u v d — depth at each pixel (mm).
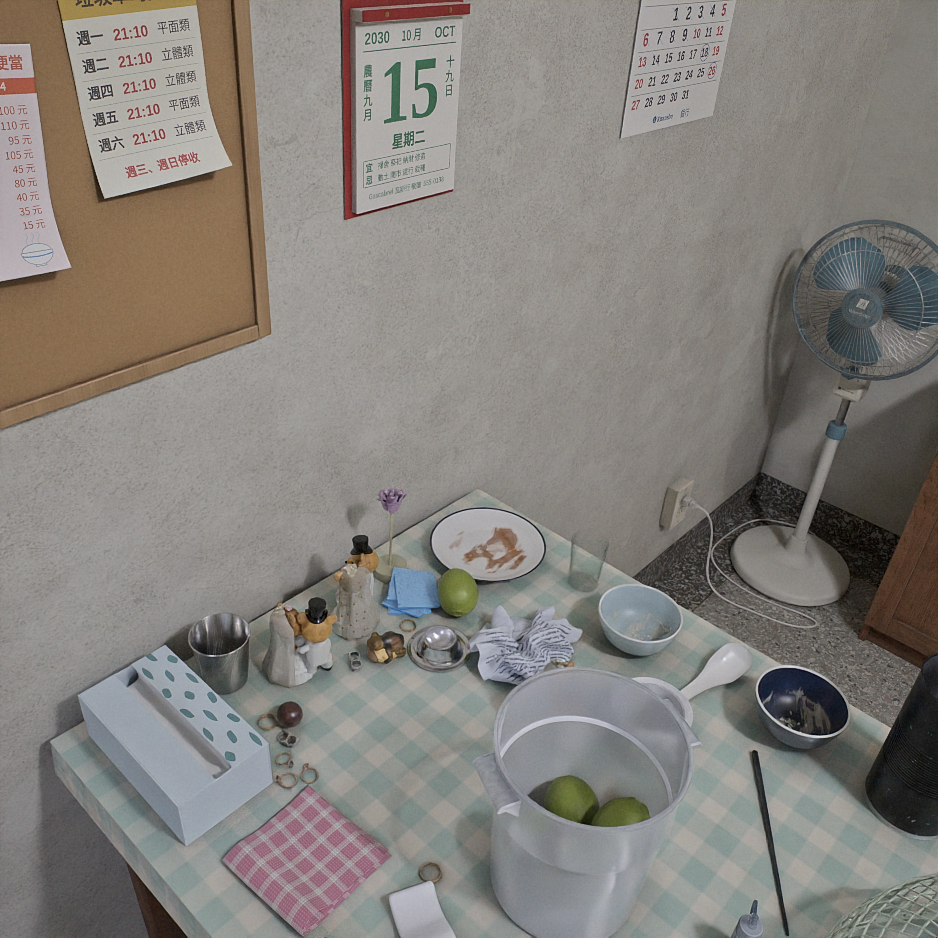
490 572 1322
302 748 1049
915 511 2084
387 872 927
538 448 1666
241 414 1077
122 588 1053
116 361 904
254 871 903
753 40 1620
